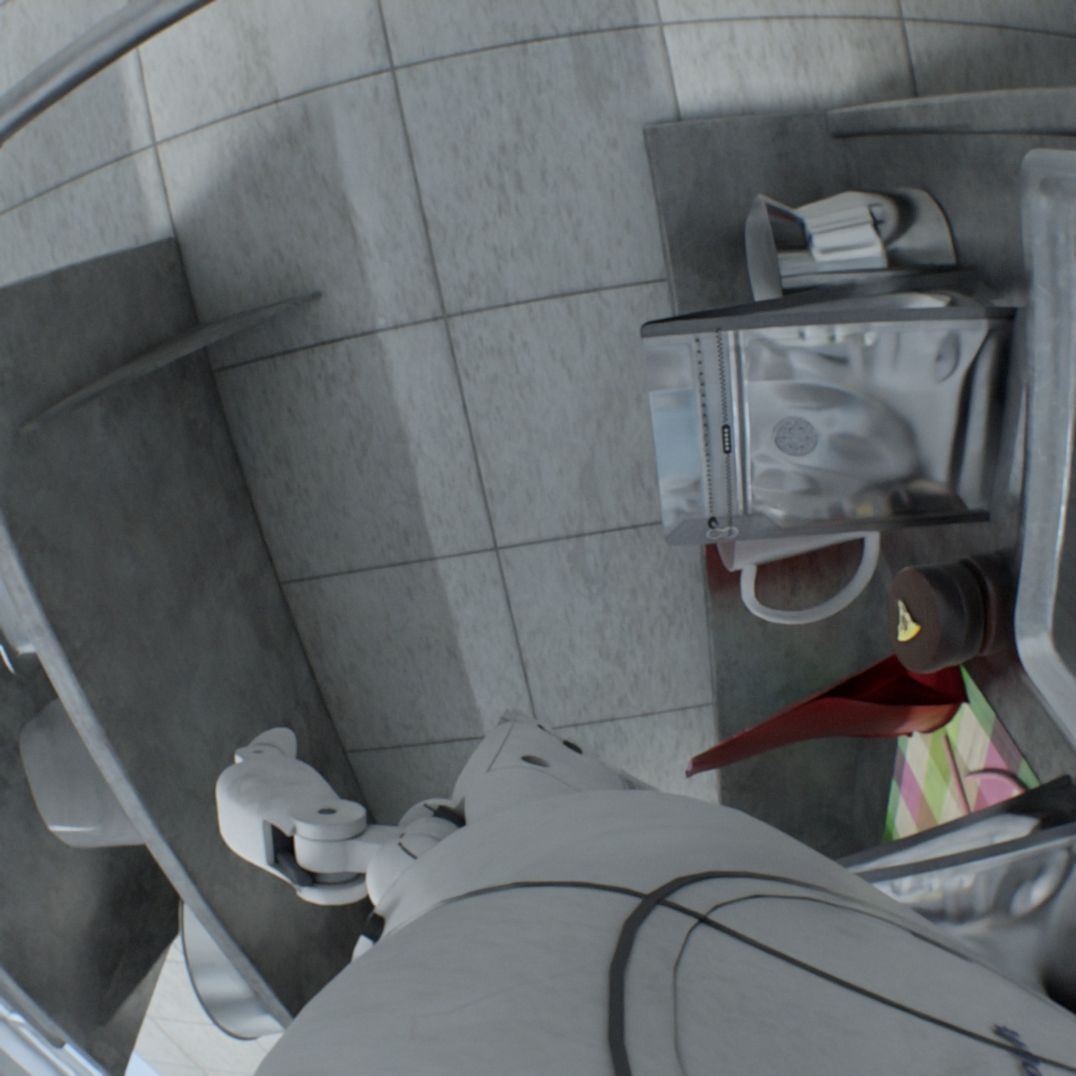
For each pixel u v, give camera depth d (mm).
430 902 88
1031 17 450
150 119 515
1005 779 404
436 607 706
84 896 717
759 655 704
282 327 596
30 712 709
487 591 698
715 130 508
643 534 672
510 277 579
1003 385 347
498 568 688
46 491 380
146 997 764
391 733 772
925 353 342
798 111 513
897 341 340
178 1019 1093
